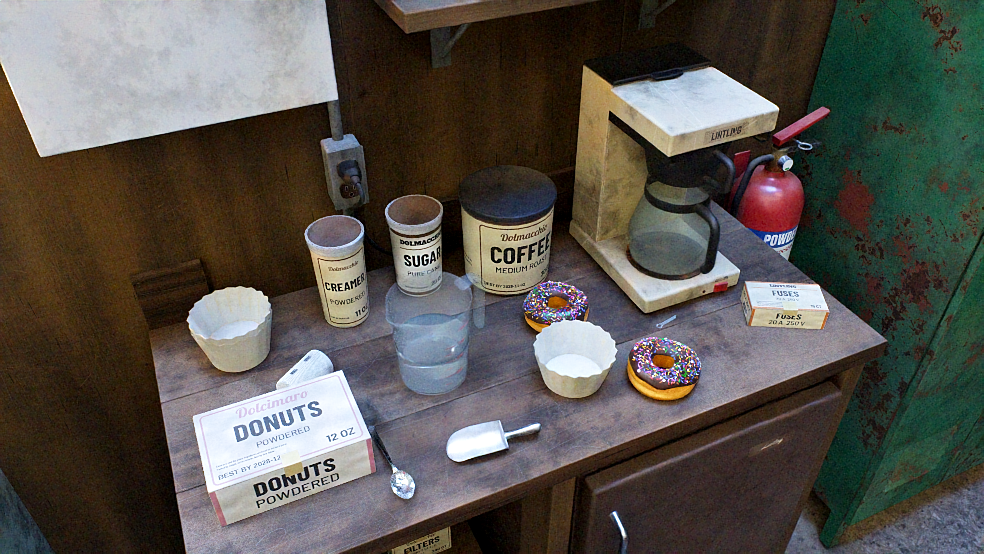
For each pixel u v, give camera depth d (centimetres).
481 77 126.1
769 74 153.0
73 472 137.9
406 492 99.2
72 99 88.1
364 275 120.4
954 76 130.7
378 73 118.2
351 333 122.9
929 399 161.7
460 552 159.6
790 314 121.6
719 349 119.7
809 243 172.6
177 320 127.0
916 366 154.4
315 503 98.3
